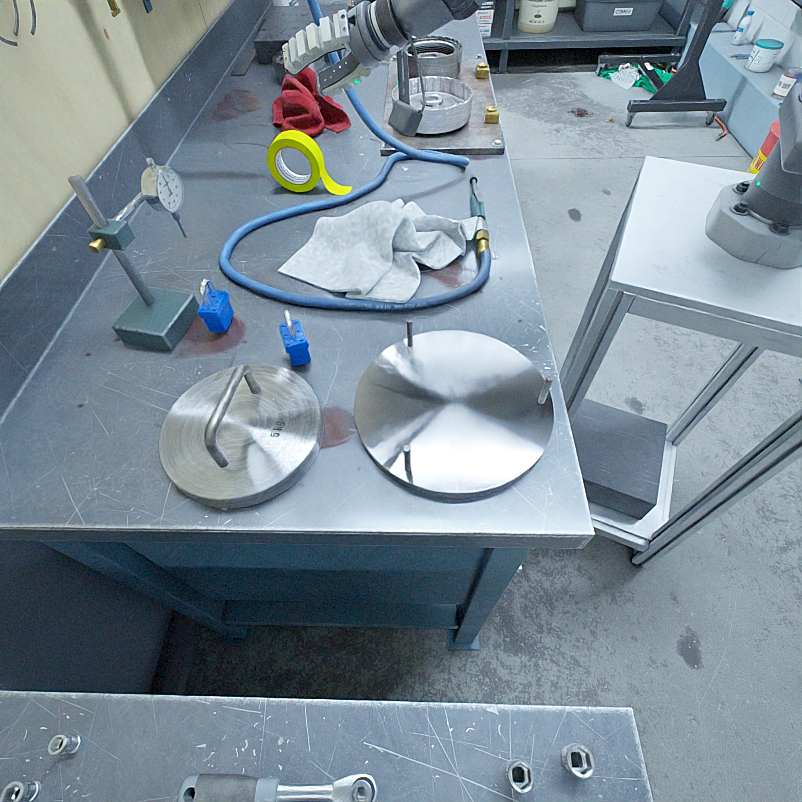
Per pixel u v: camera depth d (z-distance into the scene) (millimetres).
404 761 362
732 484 877
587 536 470
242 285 699
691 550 1317
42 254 627
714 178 813
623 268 675
